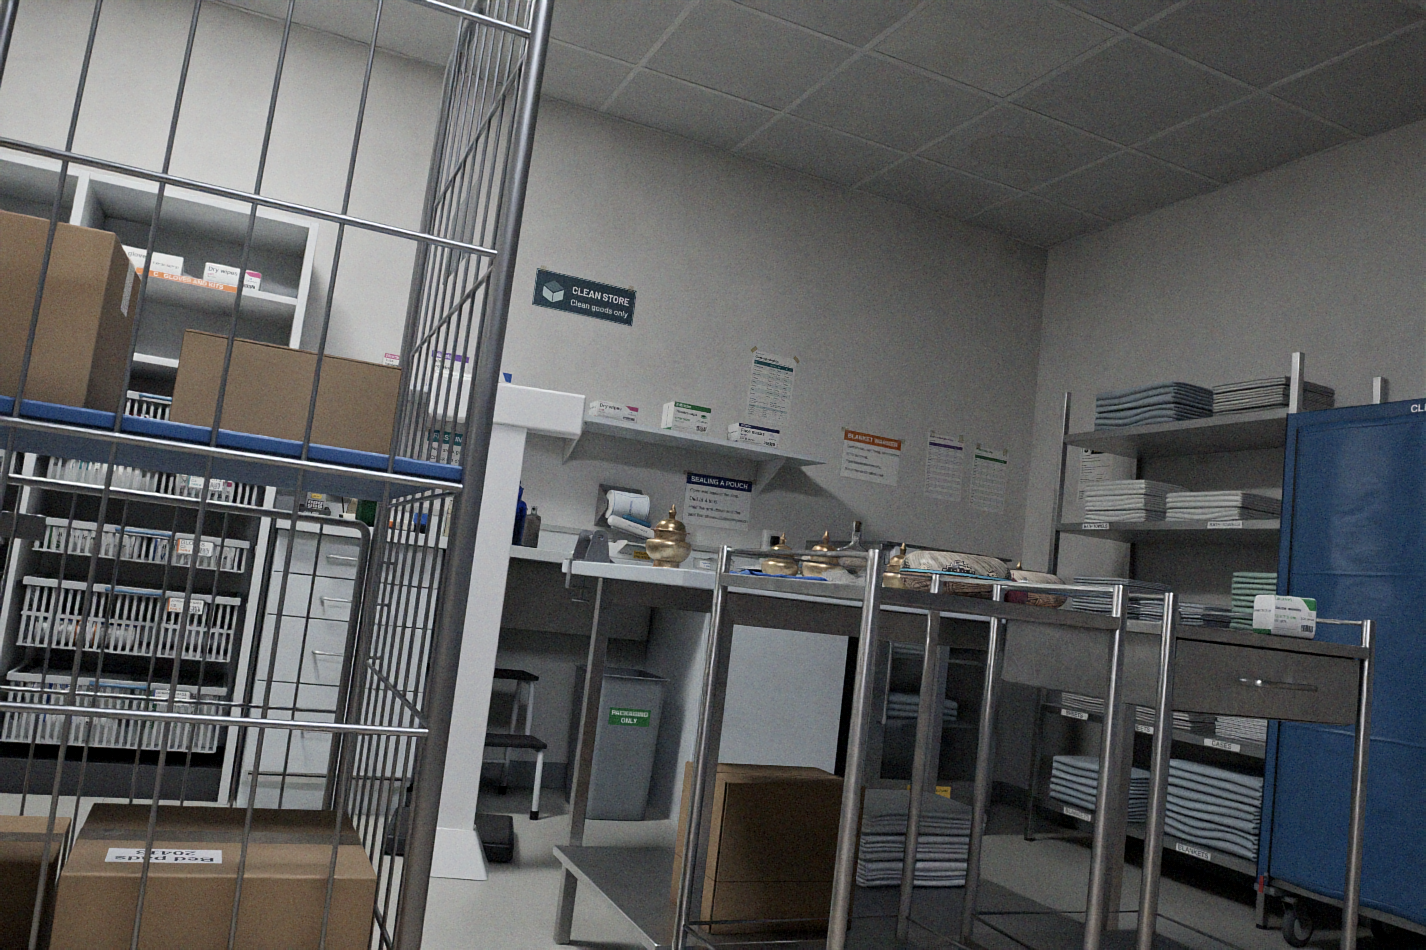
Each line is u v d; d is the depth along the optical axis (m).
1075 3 3.187
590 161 4.330
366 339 3.934
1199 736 3.514
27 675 3.068
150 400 3.241
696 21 3.556
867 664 1.346
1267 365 4.018
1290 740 3.026
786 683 3.927
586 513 4.249
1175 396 3.893
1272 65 3.383
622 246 4.369
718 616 1.739
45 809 2.934
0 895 1.307
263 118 3.821
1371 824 2.776
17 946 1.312
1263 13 3.110
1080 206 4.722
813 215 4.750
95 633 3.177
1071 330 5.053
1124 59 3.466
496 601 2.922
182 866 1.075
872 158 4.486
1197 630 1.611
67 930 1.003
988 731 1.971
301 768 3.232
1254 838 3.318
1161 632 1.602
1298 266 3.954
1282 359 3.961
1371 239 3.694
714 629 1.736
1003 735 5.035
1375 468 2.926
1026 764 4.884
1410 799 2.697
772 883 1.958
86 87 3.588
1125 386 4.679
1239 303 4.180
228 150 3.768
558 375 4.230
